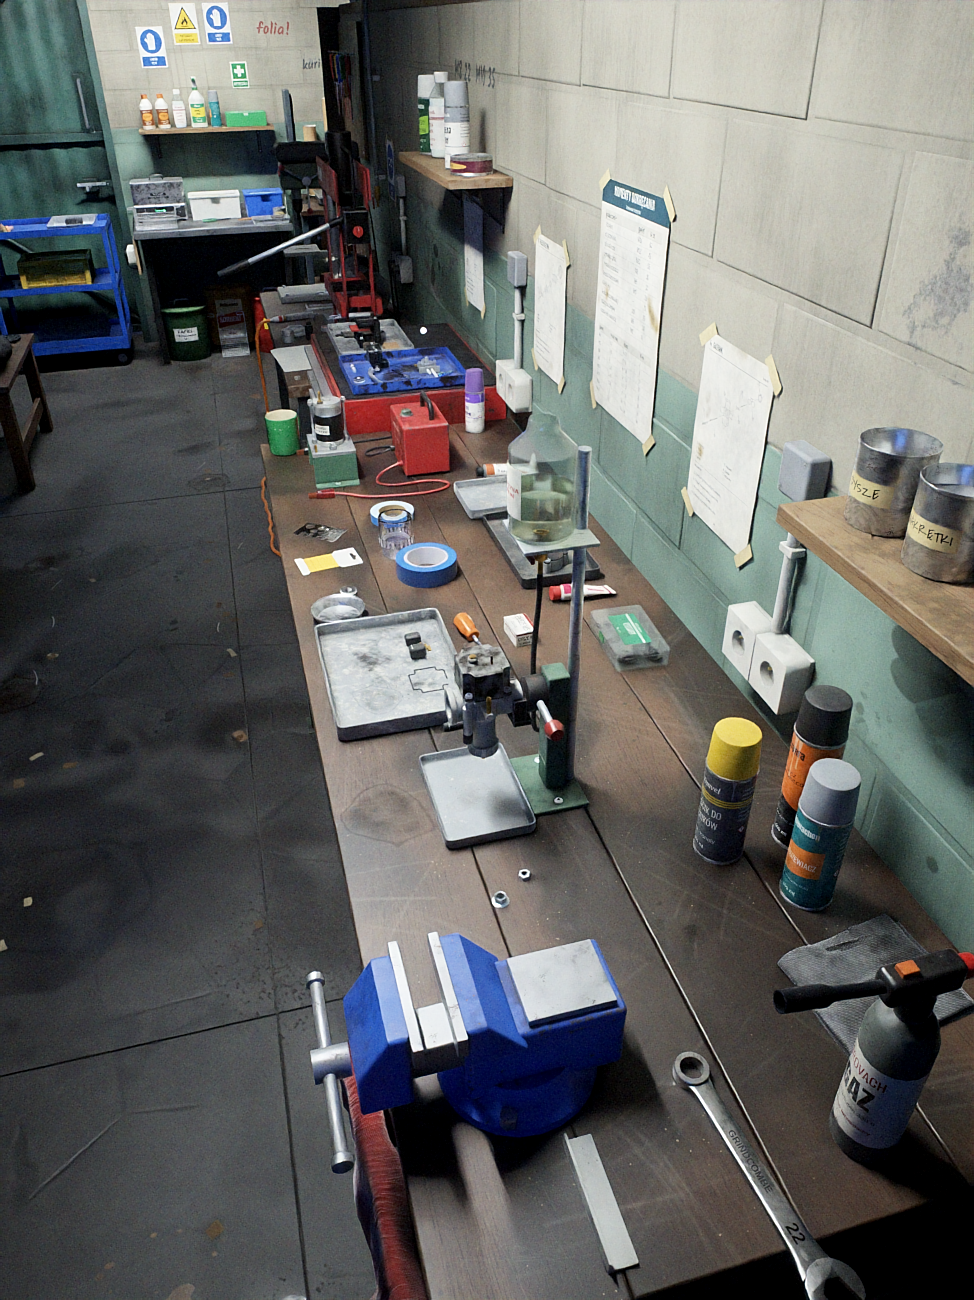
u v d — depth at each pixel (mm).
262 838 2514
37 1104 1892
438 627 1688
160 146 5861
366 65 3878
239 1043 2007
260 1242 1674
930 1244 1201
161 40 5569
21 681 3123
